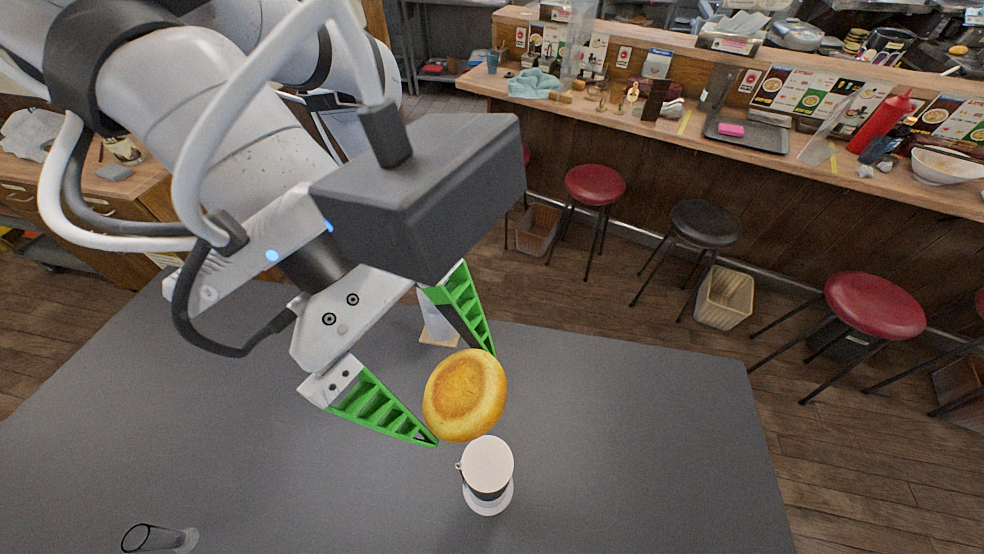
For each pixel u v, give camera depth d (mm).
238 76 81
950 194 1226
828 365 1796
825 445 1553
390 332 1033
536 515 751
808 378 1751
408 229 97
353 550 712
